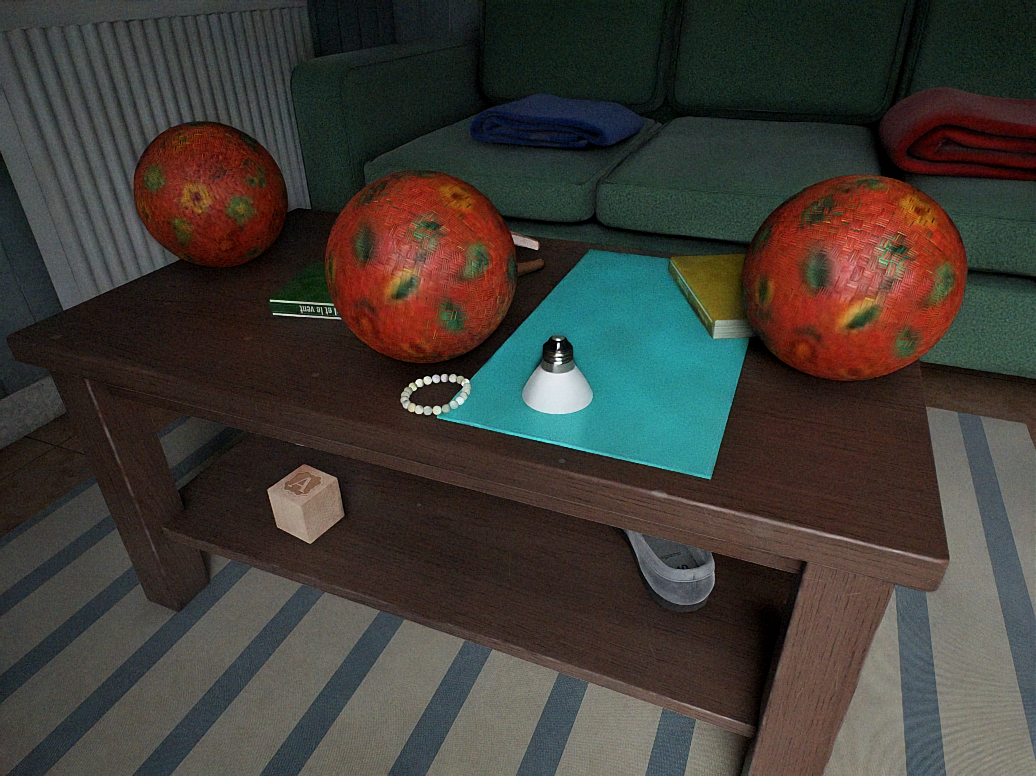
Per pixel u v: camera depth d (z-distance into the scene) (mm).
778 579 797
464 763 761
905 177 1270
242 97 1554
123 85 1288
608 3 1678
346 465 995
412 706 821
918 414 583
